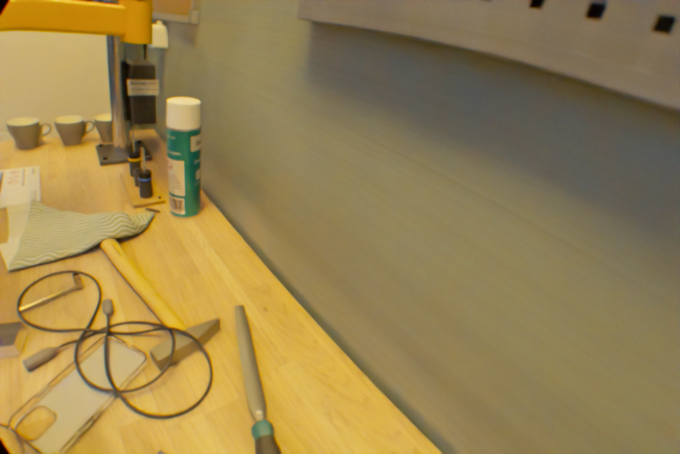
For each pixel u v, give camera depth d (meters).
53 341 0.355
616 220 0.202
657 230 0.184
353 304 0.439
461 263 0.304
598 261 0.215
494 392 0.301
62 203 0.601
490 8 0.210
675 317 0.183
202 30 0.642
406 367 0.387
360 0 0.293
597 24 0.166
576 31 0.176
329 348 0.462
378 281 0.393
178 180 0.609
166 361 0.368
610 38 0.163
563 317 0.241
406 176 0.331
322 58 0.385
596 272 0.217
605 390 0.223
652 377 0.197
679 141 0.166
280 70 0.455
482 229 0.281
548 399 0.260
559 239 0.234
